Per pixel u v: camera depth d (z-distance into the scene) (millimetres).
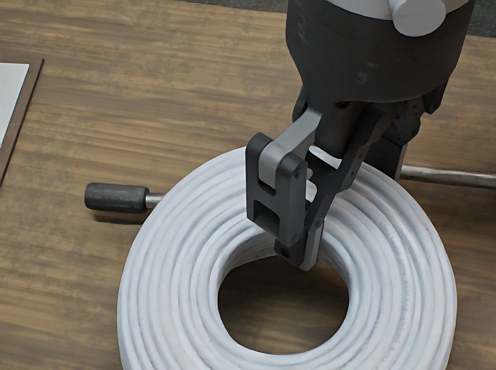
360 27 367
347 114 412
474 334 532
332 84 394
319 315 549
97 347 555
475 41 641
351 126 423
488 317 536
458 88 623
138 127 637
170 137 629
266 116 629
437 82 398
